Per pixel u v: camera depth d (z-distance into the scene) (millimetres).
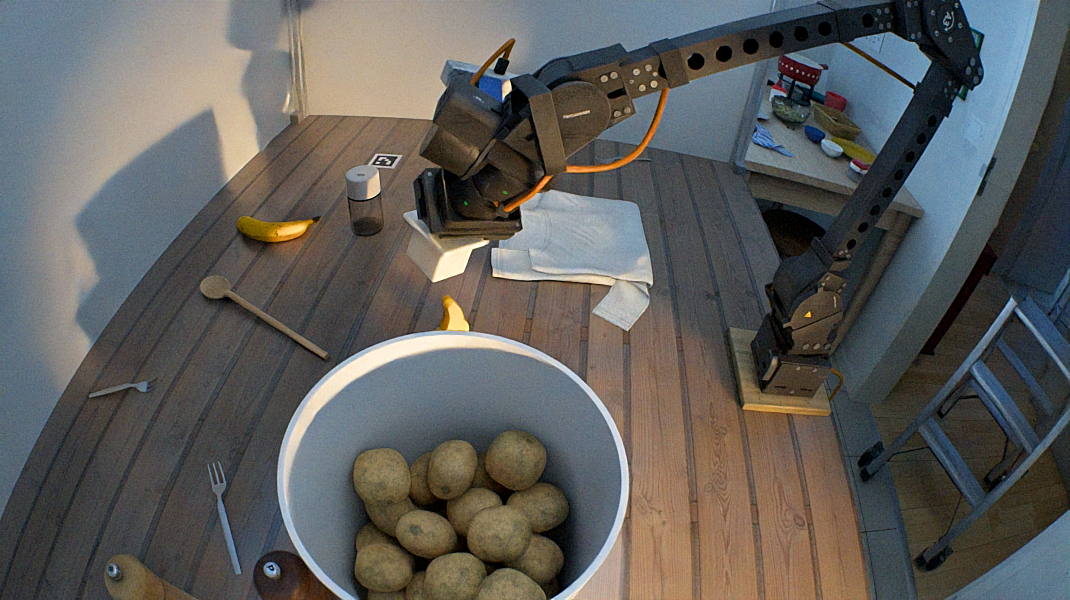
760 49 382
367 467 377
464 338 379
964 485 1085
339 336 699
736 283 872
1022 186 2271
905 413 1662
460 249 581
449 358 392
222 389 605
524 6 1031
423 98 1209
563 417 386
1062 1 565
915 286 1368
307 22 1070
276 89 1093
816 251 565
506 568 343
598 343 738
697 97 1134
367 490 369
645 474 588
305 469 320
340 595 230
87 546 390
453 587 335
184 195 833
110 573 250
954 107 1132
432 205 513
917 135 433
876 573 1179
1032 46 705
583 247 887
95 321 617
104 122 555
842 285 559
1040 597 503
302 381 635
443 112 405
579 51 1095
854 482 1433
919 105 422
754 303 838
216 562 435
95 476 462
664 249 922
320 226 883
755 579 488
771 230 1637
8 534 343
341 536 386
